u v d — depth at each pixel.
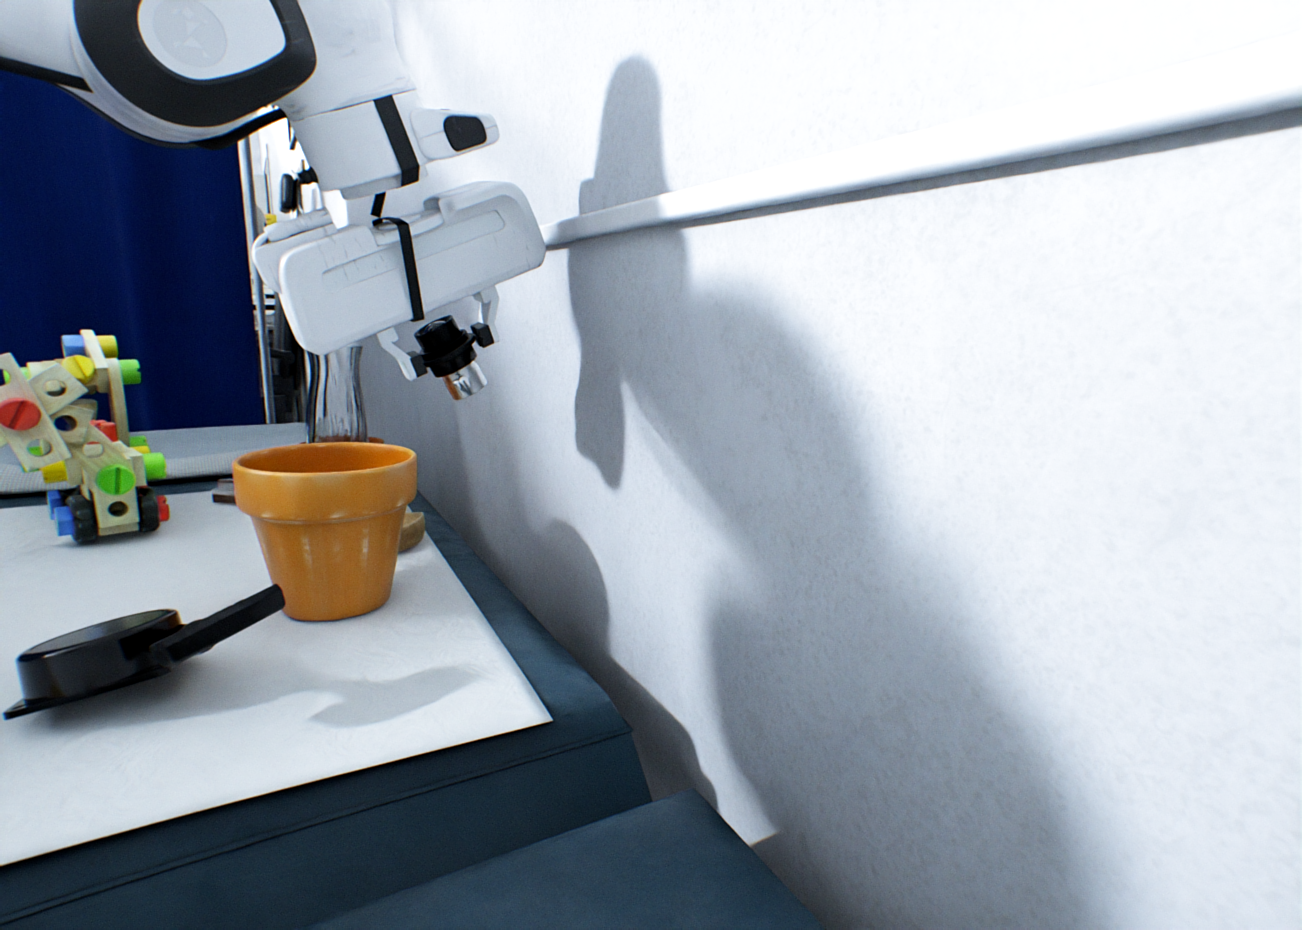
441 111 0.509
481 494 0.968
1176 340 0.228
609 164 0.562
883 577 0.347
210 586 0.677
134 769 0.410
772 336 0.405
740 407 0.438
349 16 0.454
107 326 1.463
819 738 0.398
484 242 0.569
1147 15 0.228
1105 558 0.253
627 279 0.551
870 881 0.371
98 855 0.367
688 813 0.384
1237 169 0.211
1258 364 0.210
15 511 0.912
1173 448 0.231
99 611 0.617
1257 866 0.222
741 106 0.412
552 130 0.655
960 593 0.308
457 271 0.563
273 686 0.500
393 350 0.560
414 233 0.524
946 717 0.320
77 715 0.464
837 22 0.342
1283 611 0.210
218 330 1.705
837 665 0.380
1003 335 0.281
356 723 0.457
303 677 0.512
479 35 0.817
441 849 0.426
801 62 0.366
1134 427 0.241
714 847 0.359
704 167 0.449
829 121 0.353
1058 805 0.276
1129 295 0.239
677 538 0.518
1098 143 0.236
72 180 1.395
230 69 0.415
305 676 0.514
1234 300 0.214
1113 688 0.254
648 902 0.324
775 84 0.385
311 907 0.390
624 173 0.542
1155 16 0.227
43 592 0.657
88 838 0.362
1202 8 0.216
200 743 0.434
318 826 0.411
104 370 0.884
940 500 0.314
